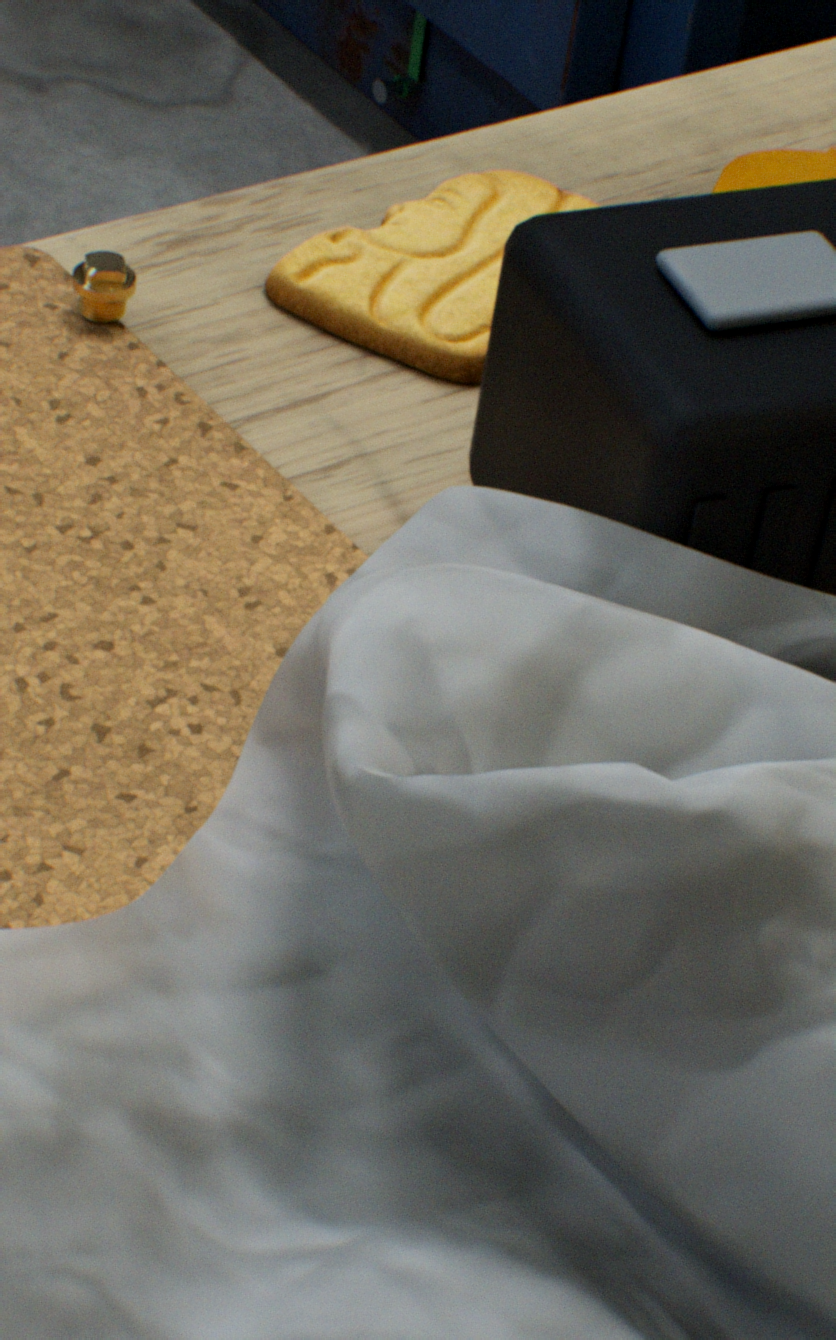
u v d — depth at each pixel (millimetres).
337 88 2609
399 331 713
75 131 2512
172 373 696
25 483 661
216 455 677
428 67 2523
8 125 2507
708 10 2266
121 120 2532
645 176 787
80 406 683
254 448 686
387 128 2573
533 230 641
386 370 713
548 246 637
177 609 637
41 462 667
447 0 2393
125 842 587
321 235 736
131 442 676
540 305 633
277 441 689
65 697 614
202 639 632
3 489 659
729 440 601
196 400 690
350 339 718
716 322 617
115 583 641
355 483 681
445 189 758
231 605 640
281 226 751
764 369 612
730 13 2281
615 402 612
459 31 2392
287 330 720
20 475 663
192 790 599
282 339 717
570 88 2315
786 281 628
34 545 647
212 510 662
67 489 662
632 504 612
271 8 2674
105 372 694
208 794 599
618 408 611
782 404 606
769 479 609
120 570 644
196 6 2680
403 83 2526
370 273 727
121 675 621
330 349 716
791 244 639
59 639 626
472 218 750
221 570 648
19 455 668
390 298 720
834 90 830
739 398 604
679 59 2284
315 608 643
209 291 728
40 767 599
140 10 2663
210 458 675
